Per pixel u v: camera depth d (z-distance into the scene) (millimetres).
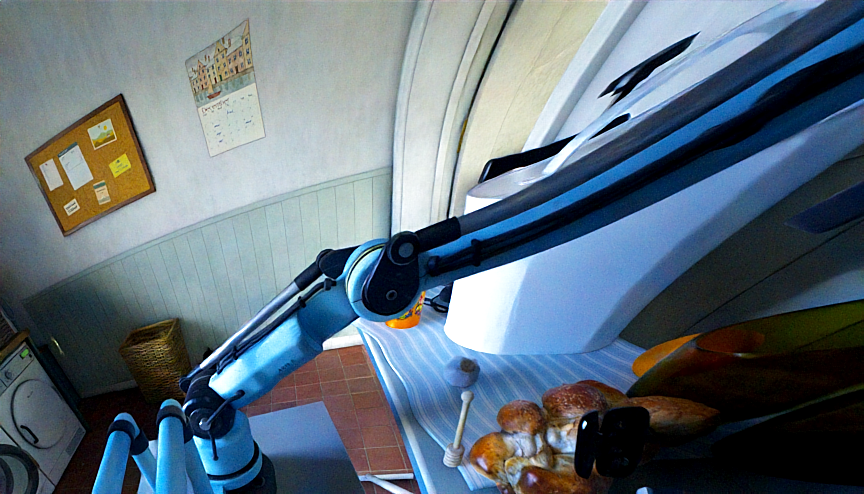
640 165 153
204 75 1098
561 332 348
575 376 337
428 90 897
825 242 300
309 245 1597
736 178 239
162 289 2014
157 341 1968
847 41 136
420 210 1196
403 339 519
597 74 449
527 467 260
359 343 1952
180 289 1988
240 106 1167
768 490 212
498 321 383
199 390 413
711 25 374
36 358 2040
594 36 444
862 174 294
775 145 230
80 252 1925
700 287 346
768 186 242
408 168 1087
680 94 283
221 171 1418
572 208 164
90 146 1415
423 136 989
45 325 2434
